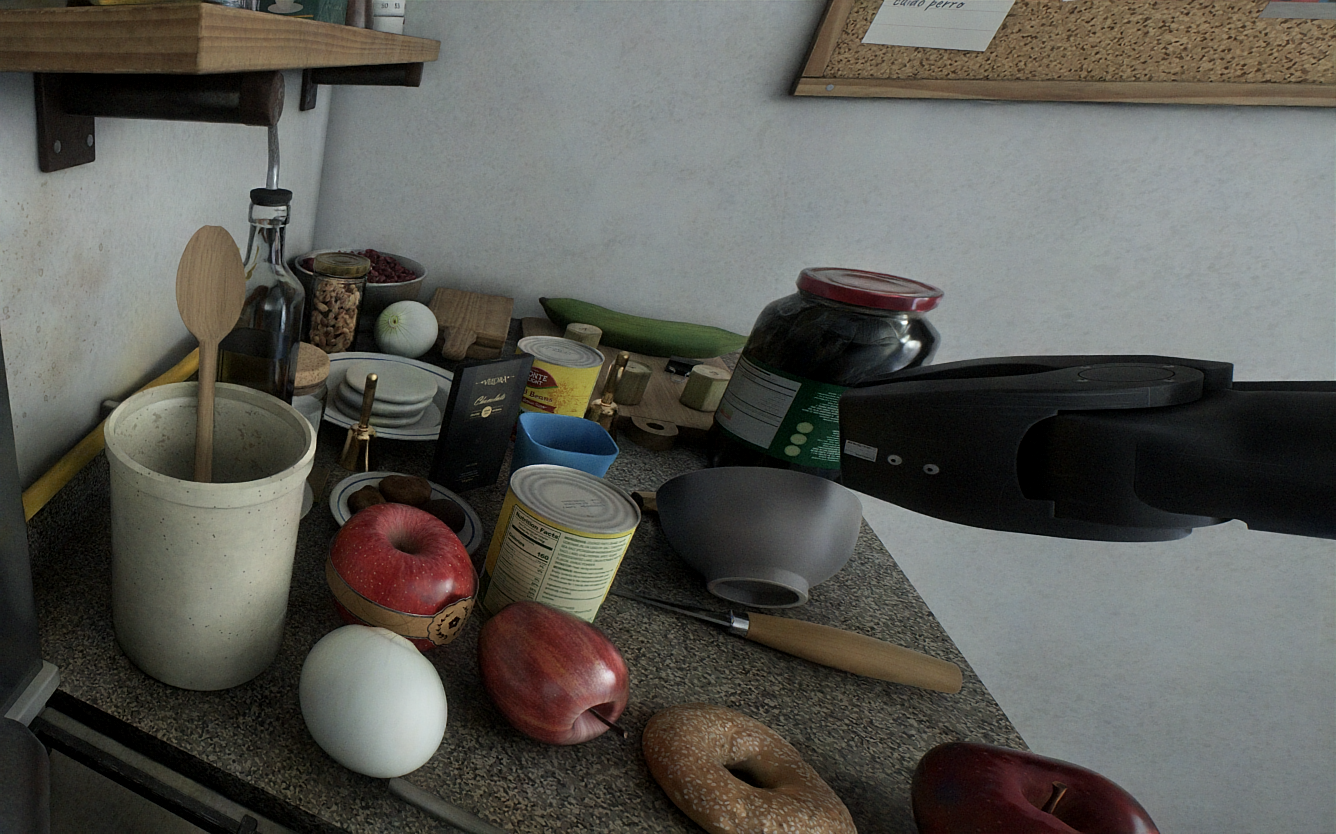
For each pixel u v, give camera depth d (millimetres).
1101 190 710
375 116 1013
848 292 529
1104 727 892
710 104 829
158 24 264
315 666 369
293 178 947
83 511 573
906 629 473
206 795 374
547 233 968
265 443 450
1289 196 656
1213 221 684
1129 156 692
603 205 923
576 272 970
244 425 458
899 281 548
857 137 780
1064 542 836
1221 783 858
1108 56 666
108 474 601
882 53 737
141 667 437
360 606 427
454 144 978
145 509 376
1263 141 650
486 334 872
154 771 386
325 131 1049
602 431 526
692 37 812
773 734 374
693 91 832
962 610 914
